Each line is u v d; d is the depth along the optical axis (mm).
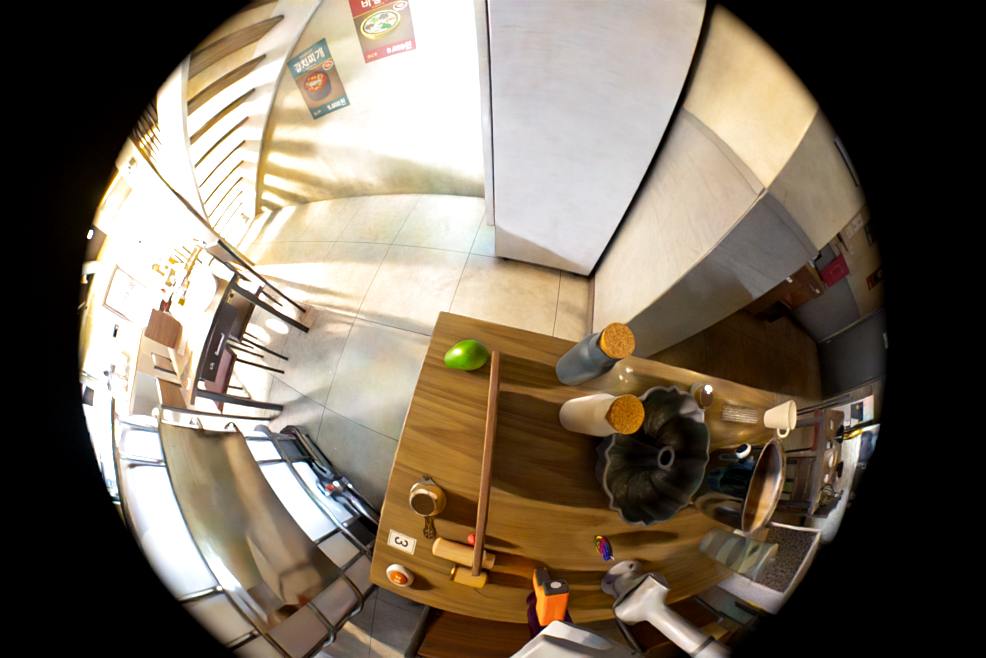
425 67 665
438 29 427
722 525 243
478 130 1069
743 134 127
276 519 401
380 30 379
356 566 491
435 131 1109
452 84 776
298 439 945
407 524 343
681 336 692
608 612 213
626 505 301
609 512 329
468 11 320
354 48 458
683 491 260
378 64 609
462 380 442
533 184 798
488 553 305
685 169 371
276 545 308
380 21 317
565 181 738
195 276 735
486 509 131
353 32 343
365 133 1119
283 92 590
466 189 1571
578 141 560
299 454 867
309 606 188
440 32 447
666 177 478
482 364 413
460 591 279
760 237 211
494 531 335
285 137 1013
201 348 516
